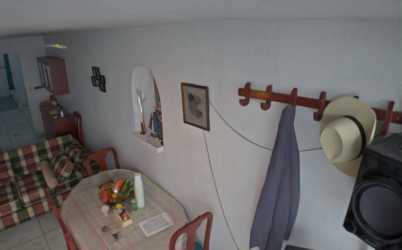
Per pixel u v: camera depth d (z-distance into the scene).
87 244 1.763
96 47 2.913
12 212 2.707
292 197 1.241
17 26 1.070
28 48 4.937
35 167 3.396
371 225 0.758
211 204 1.939
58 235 2.762
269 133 1.372
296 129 1.243
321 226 1.254
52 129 4.424
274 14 0.910
